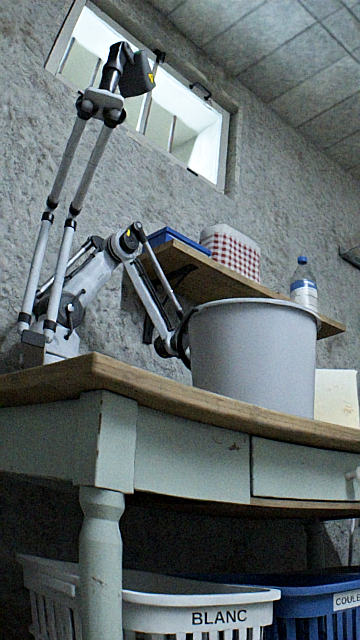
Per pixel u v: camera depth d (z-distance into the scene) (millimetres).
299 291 1778
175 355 1131
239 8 2075
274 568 1125
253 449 713
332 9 2099
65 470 541
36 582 495
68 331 909
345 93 2404
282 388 888
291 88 2370
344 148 2652
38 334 742
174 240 1289
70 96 1493
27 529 731
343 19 2134
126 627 393
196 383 923
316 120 2511
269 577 875
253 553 1114
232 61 2252
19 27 1427
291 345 951
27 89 1362
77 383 559
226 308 970
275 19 2119
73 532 807
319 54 2249
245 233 1865
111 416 550
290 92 2386
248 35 2166
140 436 584
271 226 2012
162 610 426
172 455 603
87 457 508
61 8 1616
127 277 1355
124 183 1517
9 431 667
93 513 459
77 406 602
